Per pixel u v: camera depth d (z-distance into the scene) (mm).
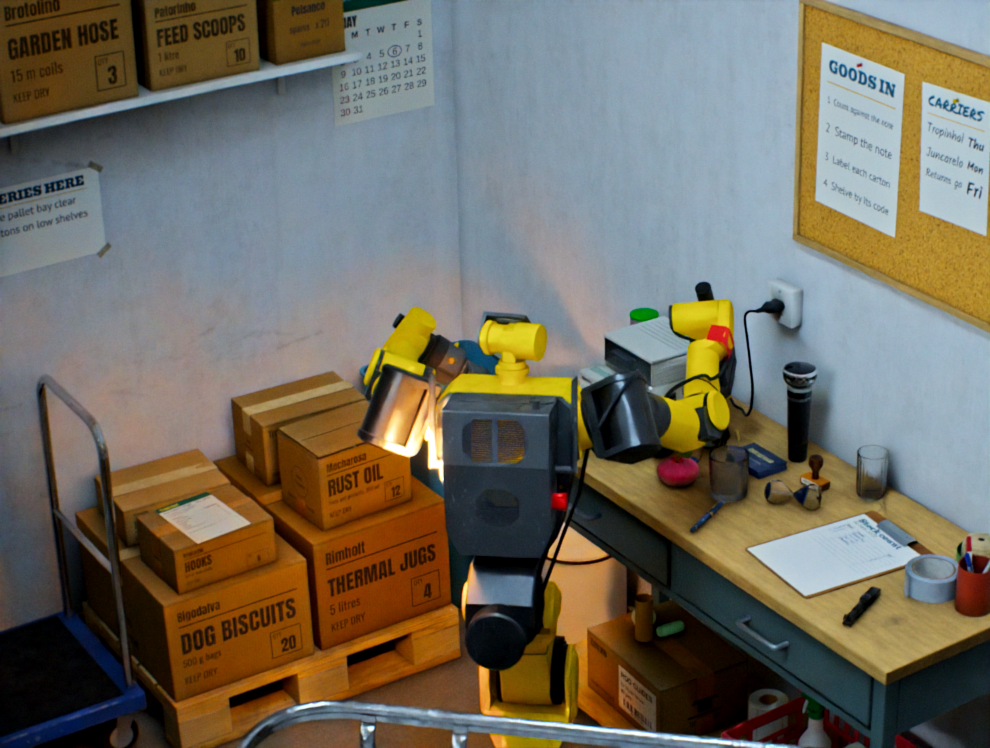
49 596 5396
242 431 5411
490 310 5728
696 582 4315
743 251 4706
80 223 5065
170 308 5308
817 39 4271
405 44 5436
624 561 4541
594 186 5137
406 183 5600
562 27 5065
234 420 5442
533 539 3886
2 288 5002
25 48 4520
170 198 5192
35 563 5335
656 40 4761
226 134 5221
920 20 4027
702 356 4270
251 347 5497
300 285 5518
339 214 5510
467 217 5697
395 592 5308
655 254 4998
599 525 4576
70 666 5107
